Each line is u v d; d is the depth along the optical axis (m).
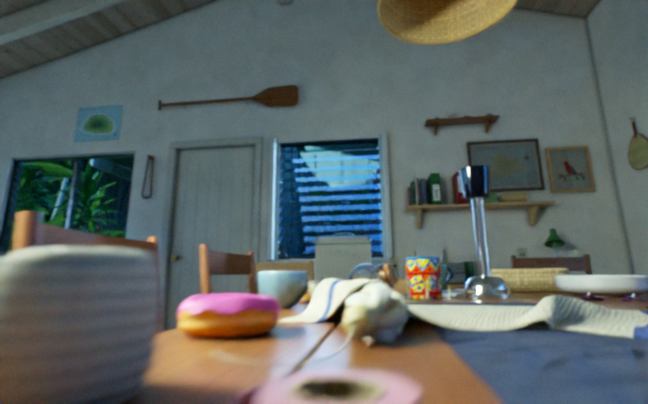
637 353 0.276
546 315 0.381
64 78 4.164
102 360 0.167
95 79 4.109
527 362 0.249
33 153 4.002
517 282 1.176
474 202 0.933
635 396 0.182
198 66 3.975
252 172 3.676
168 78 3.991
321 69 3.780
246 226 3.565
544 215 3.205
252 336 0.374
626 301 0.777
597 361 0.252
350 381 0.158
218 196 3.668
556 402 0.172
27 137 4.056
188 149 3.821
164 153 3.802
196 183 3.728
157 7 3.986
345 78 3.724
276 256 3.445
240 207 3.614
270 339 0.356
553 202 3.009
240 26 4.017
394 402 0.128
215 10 4.104
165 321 3.466
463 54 3.620
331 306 0.494
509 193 3.097
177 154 3.813
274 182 3.553
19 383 0.154
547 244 2.941
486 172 0.927
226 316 0.356
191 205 3.684
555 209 3.204
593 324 0.406
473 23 1.337
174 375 0.229
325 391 0.157
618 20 3.091
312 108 3.699
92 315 0.168
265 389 0.145
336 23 3.874
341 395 0.157
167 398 0.186
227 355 0.285
